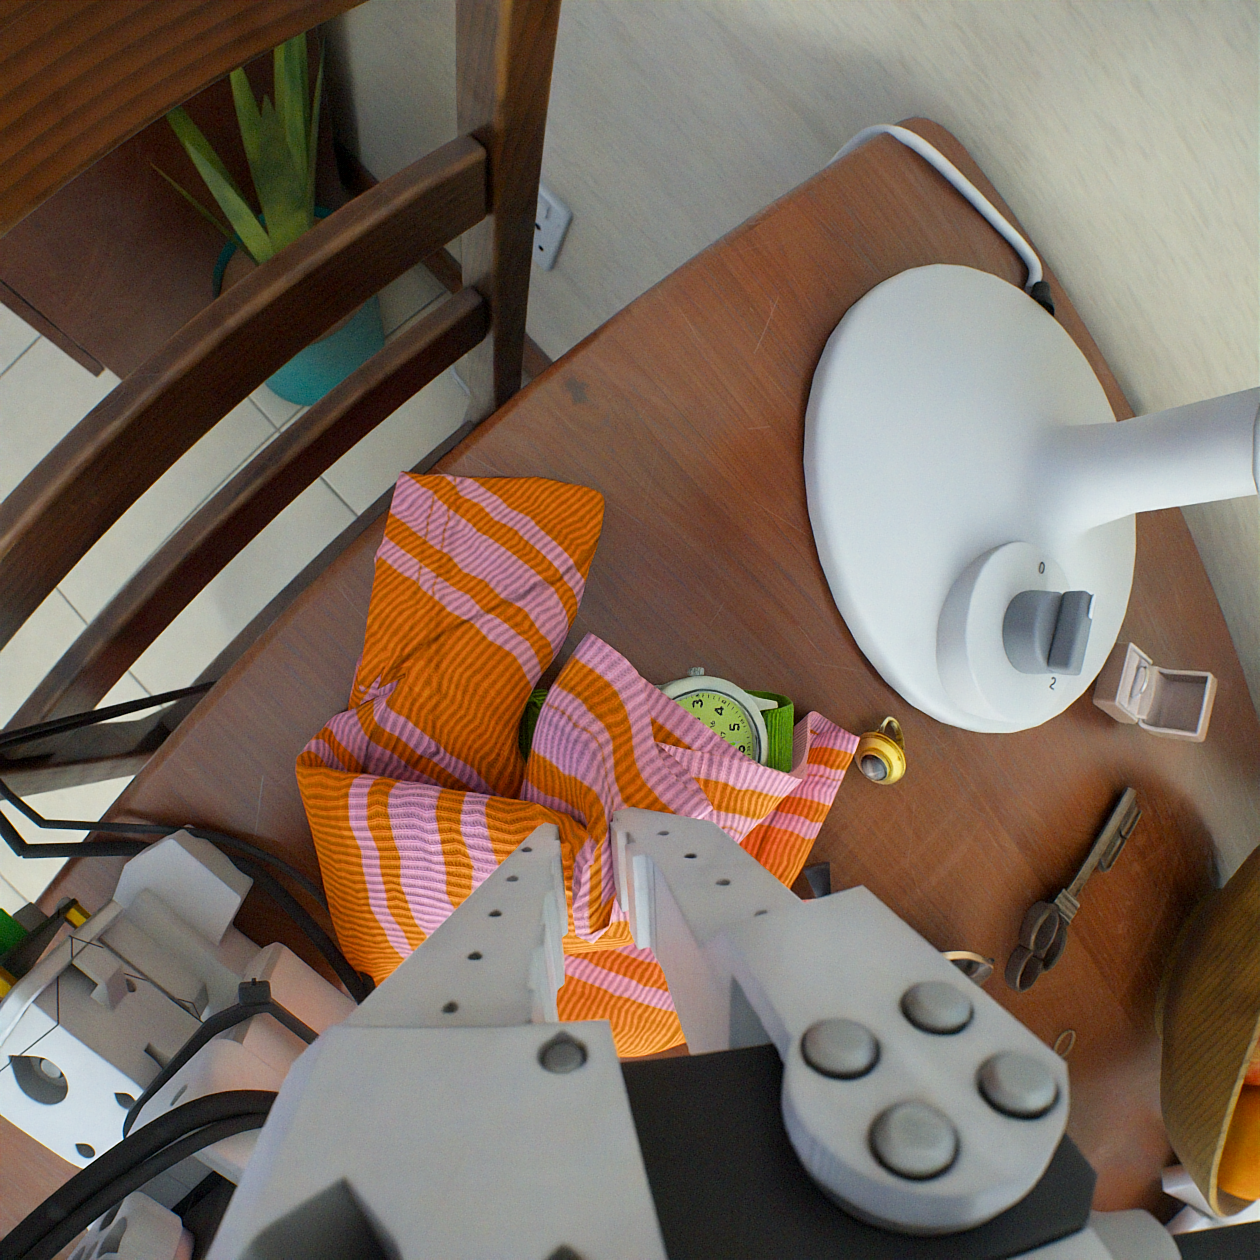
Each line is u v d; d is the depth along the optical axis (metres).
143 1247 0.055
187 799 0.167
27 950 0.107
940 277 0.235
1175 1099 0.263
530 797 0.126
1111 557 0.257
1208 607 0.337
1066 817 0.288
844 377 0.219
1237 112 0.175
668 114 0.403
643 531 0.212
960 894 0.264
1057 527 0.222
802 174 0.375
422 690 0.154
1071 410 0.237
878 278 0.244
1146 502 0.186
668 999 0.189
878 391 0.219
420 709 0.154
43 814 0.714
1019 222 0.278
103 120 0.095
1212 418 0.153
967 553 0.223
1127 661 0.283
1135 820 0.300
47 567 0.189
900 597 0.224
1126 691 0.282
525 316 0.361
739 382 0.223
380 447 0.874
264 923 0.174
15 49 0.069
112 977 0.113
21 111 0.079
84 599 0.737
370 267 0.222
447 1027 0.052
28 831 0.705
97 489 0.186
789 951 0.056
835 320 0.237
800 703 0.233
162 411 0.188
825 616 0.236
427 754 0.158
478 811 0.120
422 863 0.128
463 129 0.213
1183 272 0.246
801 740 0.200
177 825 0.166
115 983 0.114
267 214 0.425
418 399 0.889
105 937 0.130
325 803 0.140
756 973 0.054
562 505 0.191
